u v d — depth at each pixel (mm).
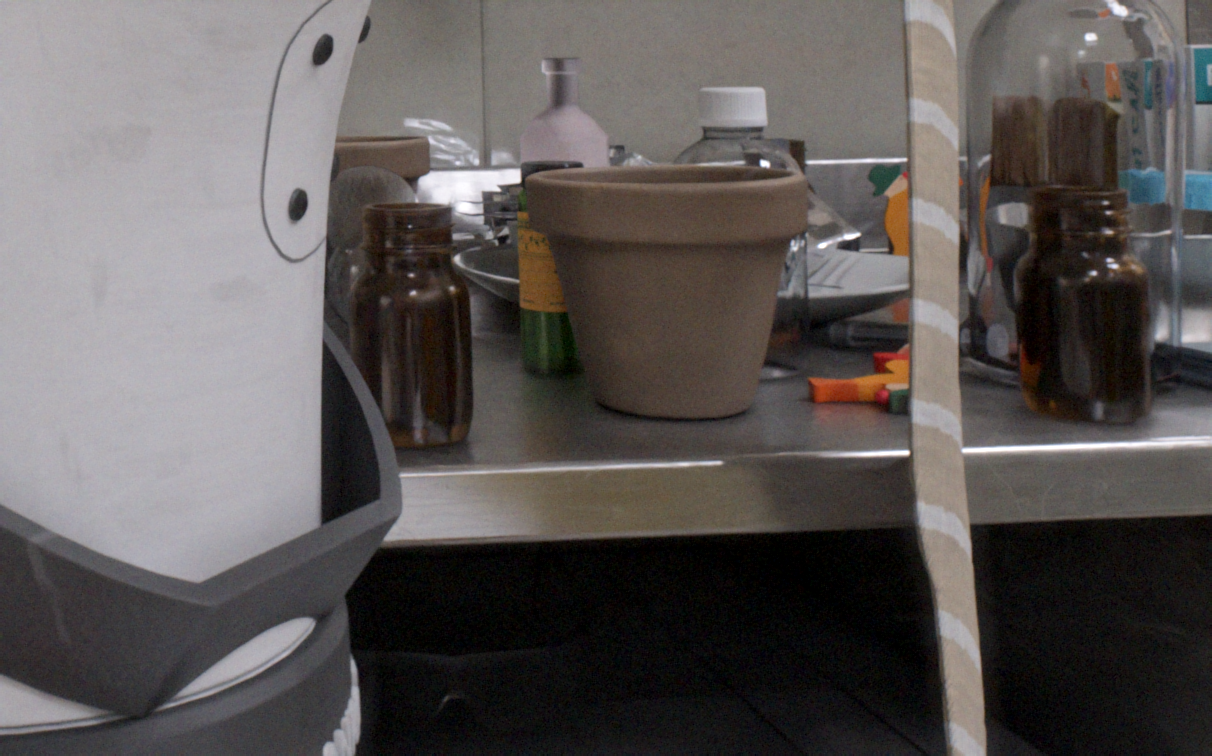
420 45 1112
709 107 706
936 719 790
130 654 198
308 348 235
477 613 953
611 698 823
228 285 215
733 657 876
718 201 589
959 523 528
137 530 207
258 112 214
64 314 203
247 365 218
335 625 240
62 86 200
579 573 1023
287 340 227
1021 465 565
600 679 849
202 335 212
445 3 1114
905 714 793
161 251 208
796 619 933
